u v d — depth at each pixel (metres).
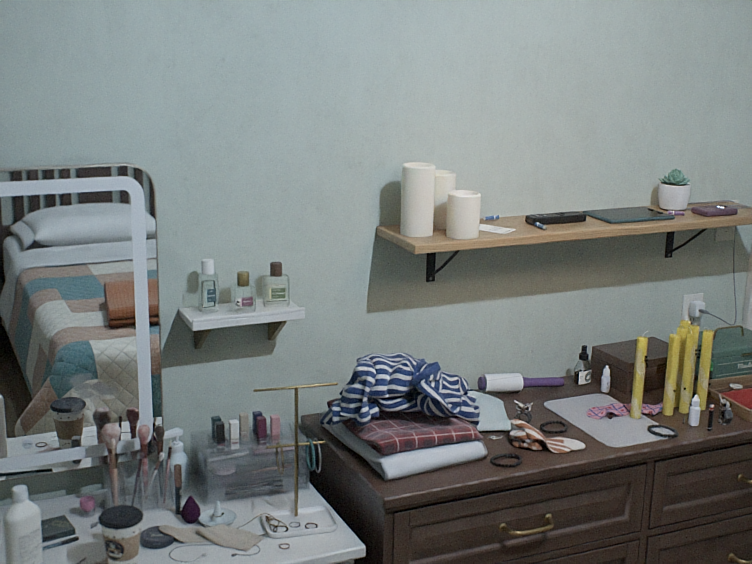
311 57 2.396
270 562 2.132
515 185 2.701
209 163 2.360
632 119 2.798
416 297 2.663
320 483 2.528
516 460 2.356
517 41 2.600
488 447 2.420
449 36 2.522
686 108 2.861
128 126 2.268
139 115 2.272
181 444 2.411
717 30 2.838
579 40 2.671
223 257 2.429
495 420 2.559
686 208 2.846
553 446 2.421
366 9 2.421
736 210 2.781
